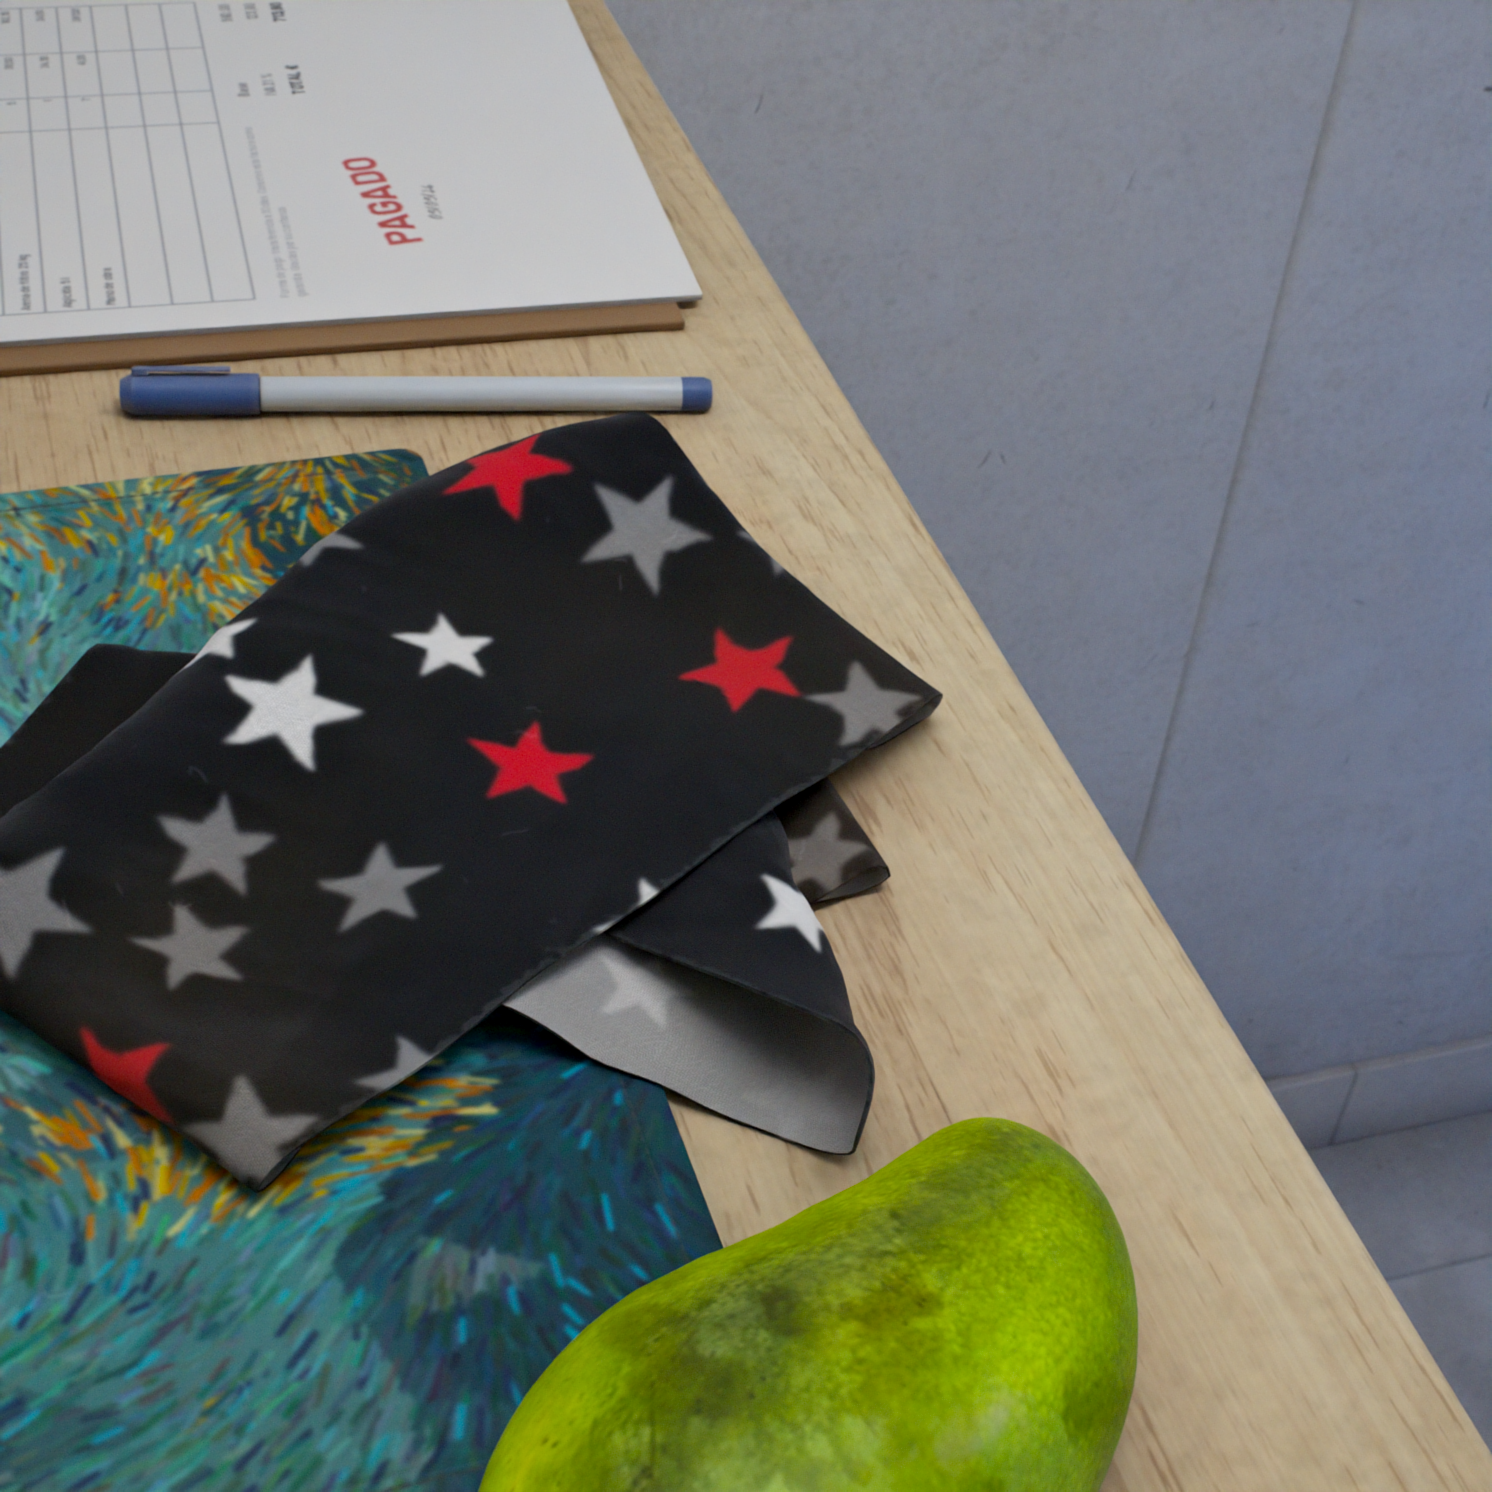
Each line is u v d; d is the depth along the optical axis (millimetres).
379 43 755
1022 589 1162
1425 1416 406
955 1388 338
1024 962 480
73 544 552
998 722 536
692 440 610
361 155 699
